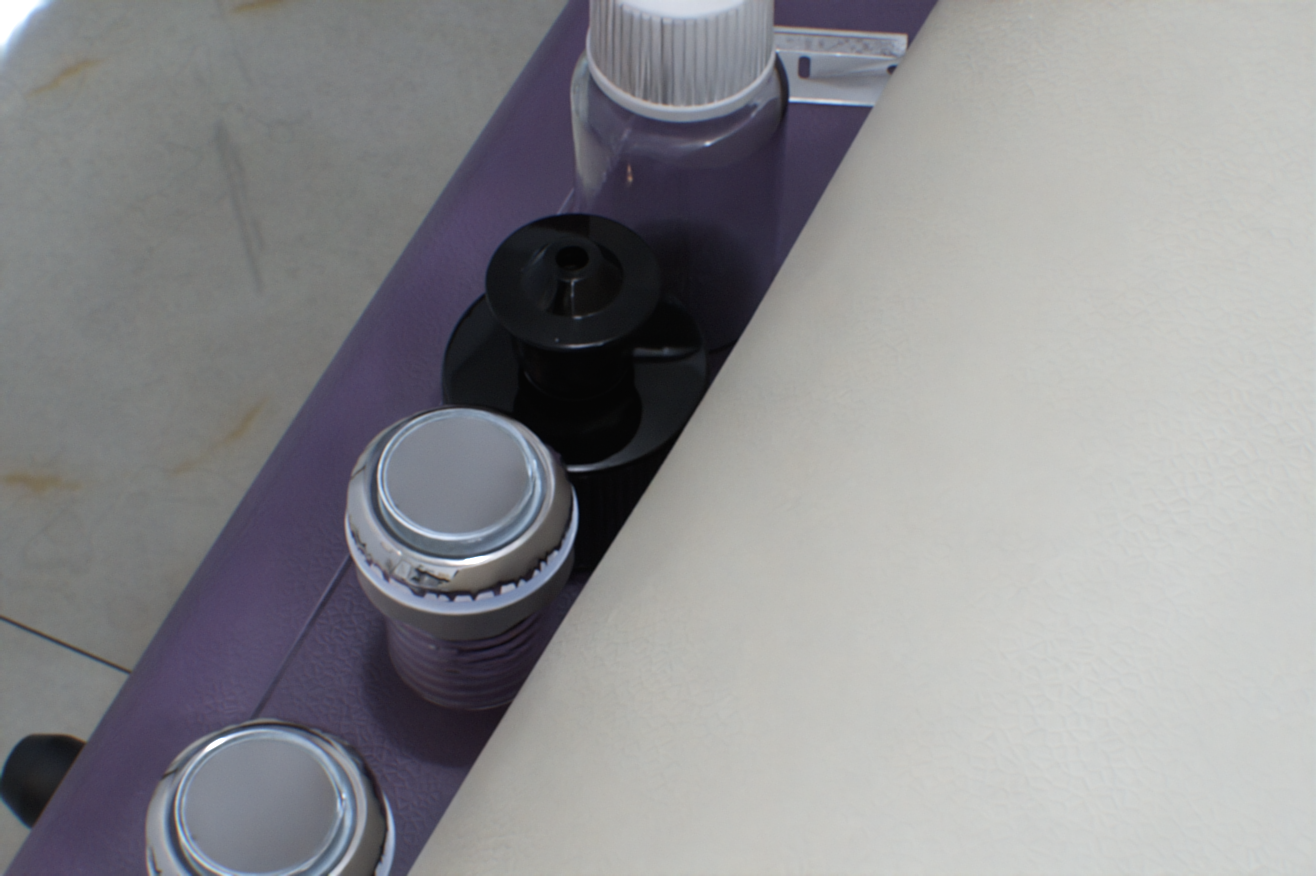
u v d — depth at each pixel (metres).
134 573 1.237
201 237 1.357
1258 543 0.270
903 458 0.285
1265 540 0.270
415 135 1.398
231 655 0.422
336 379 0.460
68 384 1.301
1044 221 0.304
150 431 1.285
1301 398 0.281
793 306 0.328
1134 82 0.316
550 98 0.494
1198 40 0.318
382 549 0.381
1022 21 0.338
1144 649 0.262
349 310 1.329
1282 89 0.309
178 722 0.415
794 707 0.265
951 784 0.254
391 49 1.435
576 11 0.513
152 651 0.431
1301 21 0.316
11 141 1.396
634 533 0.314
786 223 0.475
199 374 1.305
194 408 1.293
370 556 0.383
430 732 0.414
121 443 1.281
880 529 0.278
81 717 1.191
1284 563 0.269
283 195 1.374
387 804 0.365
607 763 0.272
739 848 0.254
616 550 0.315
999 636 0.264
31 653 1.211
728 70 0.403
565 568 0.393
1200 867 0.249
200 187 1.377
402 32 1.443
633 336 0.411
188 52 1.434
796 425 0.300
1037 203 0.308
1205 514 0.271
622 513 0.421
